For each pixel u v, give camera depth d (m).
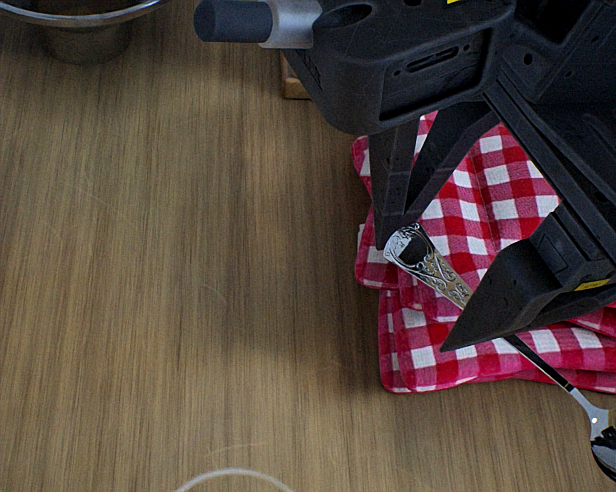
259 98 0.543
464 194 0.418
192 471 0.406
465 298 0.364
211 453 0.412
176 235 0.480
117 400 0.423
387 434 0.425
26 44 0.553
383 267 0.419
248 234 0.485
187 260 0.472
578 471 0.422
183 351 0.441
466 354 0.409
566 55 0.259
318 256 0.480
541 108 0.271
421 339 0.411
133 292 0.458
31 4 0.535
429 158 0.365
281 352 0.445
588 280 0.291
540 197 0.416
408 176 0.356
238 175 0.508
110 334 0.443
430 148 0.365
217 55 0.562
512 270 0.292
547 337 0.419
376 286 0.420
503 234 0.407
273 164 0.514
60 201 0.487
